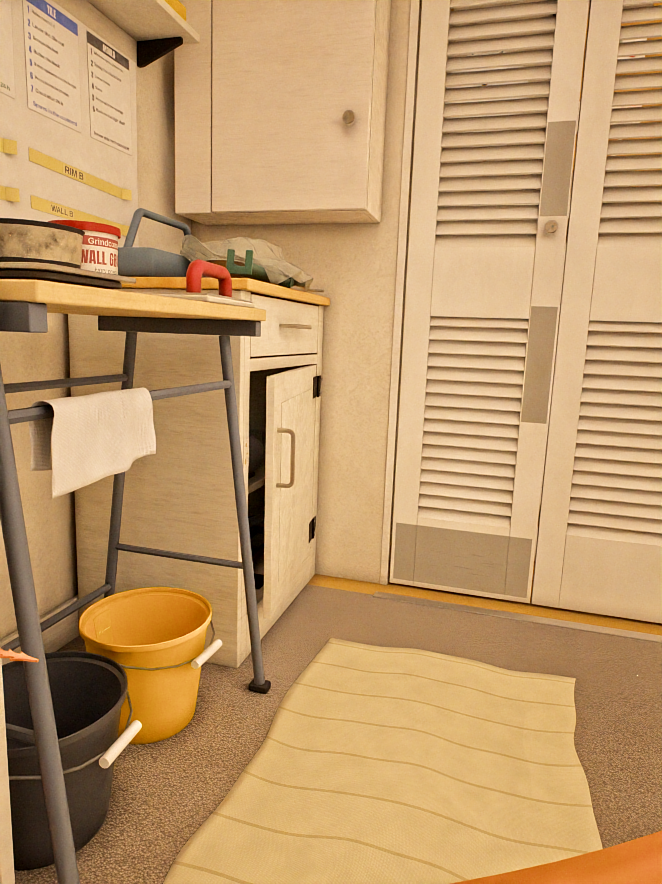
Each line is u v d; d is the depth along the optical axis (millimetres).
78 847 818
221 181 1517
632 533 1542
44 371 1235
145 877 785
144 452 845
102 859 809
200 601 1161
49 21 1155
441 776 985
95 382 1084
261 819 883
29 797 755
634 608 1556
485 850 845
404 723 1116
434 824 887
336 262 1639
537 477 1575
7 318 575
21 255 833
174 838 846
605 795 958
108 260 1016
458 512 1663
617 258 1445
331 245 1636
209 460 1220
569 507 1566
